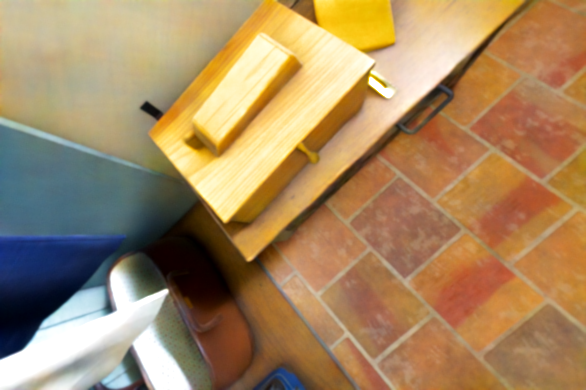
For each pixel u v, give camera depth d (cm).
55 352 20.6
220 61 40.6
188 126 40.0
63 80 40.4
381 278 77.8
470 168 76.5
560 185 69.4
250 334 76.8
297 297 84.0
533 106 74.7
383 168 83.7
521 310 66.8
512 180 72.8
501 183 73.4
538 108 74.2
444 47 42.1
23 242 23.7
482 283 70.3
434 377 69.5
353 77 33.5
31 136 40.0
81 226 62.8
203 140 37.7
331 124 39.0
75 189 53.3
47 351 20.0
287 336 76.8
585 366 61.5
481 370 66.9
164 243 76.8
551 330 64.4
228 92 34.9
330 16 47.9
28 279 26.6
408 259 76.7
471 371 67.5
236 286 84.4
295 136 34.3
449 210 75.9
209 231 91.2
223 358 62.0
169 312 86.6
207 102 35.9
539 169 71.4
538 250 68.2
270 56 33.2
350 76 33.6
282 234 69.7
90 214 61.8
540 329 65.1
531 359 64.5
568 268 65.7
